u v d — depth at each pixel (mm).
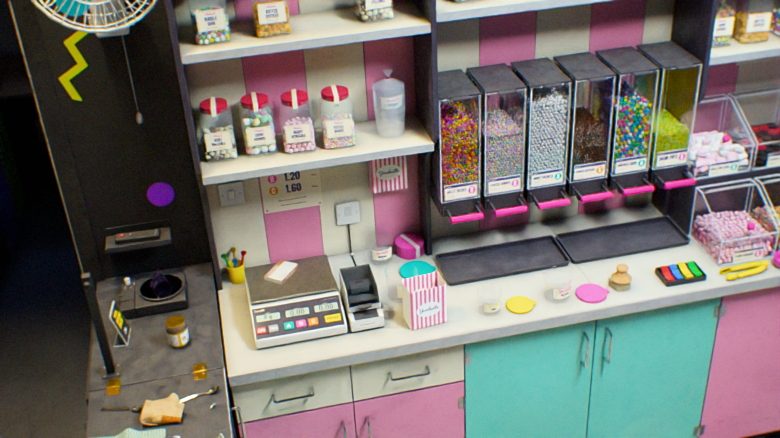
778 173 3394
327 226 3379
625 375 3334
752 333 3369
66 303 4838
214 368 2852
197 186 3198
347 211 3350
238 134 3118
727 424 3596
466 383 3181
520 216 3548
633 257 3339
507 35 3152
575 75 3054
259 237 3339
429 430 3256
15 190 5431
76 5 2608
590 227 3523
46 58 2849
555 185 3221
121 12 2793
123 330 2971
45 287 4973
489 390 3222
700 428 3565
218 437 2580
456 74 3111
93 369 2876
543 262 3333
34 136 6081
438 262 3333
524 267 3312
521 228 3541
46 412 4134
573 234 3468
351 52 3058
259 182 3227
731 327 3329
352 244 3443
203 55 2705
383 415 3171
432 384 3149
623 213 3597
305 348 2992
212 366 2860
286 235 3360
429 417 3224
